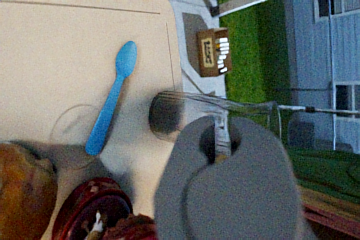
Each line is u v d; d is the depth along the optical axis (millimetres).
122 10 258
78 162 204
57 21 193
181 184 72
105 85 234
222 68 1681
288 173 69
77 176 202
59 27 194
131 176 260
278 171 71
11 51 161
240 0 1616
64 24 198
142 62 284
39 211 135
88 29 219
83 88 212
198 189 68
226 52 1610
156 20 311
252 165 77
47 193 147
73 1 206
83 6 215
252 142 94
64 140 194
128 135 259
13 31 162
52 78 187
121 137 250
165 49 326
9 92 159
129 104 262
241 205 59
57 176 187
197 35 1628
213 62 1533
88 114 216
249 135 102
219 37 1797
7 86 158
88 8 220
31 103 172
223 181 70
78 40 210
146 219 155
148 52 294
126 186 253
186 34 1521
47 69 184
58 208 185
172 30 343
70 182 196
